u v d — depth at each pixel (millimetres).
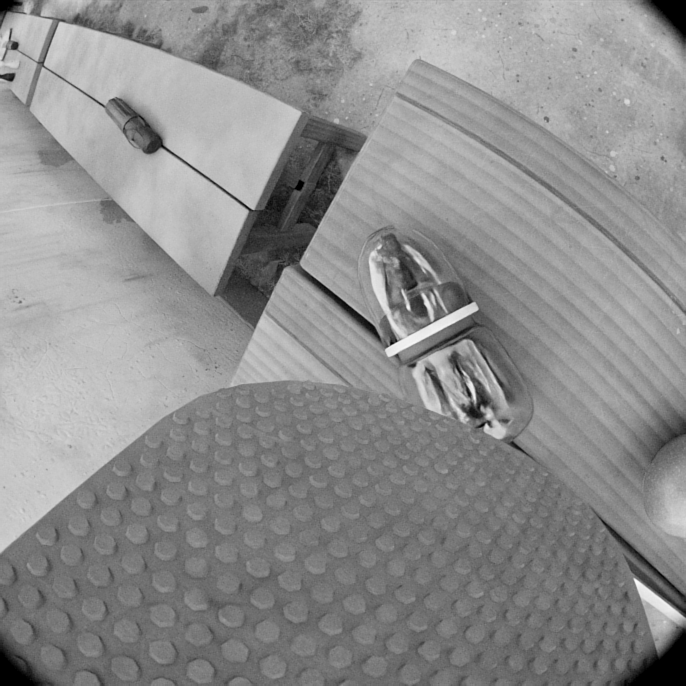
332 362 251
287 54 998
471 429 96
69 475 538
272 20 985
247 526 50
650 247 146
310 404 85
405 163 198
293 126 574
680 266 140
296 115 566
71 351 725
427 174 194
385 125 197
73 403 642
